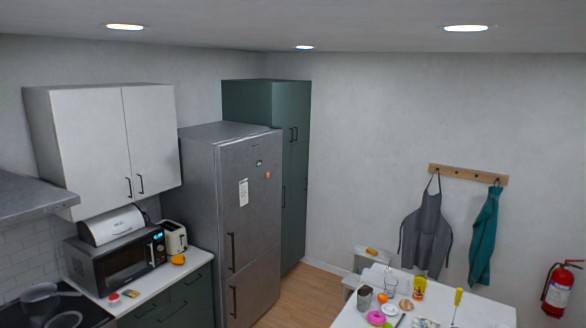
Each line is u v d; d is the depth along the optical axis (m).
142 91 2.119
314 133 3.554
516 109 2.550
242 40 1.958
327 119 3.432
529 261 2.752
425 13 0.837
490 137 2.689
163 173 2.371
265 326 3.046
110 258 2.007
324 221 3.758
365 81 3.126
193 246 2.632
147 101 2.162
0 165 1.825
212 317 2.707
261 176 2.719
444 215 3.033
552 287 2.575
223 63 3.131
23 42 1.815
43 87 1.823
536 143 2.534
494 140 2.679
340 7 0.784
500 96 2.586
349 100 3.255
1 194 1.540
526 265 2.771
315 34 1.477
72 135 1.810
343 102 3.294
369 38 1.612
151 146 2.247
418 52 2.823
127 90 2.032
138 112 2.121
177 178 2.487
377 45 2.111
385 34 1.397
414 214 3.079
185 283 2.356
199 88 2.937
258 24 1.157
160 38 1.938
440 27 1.068
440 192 2.916
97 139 1.930
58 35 1.854
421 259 3.184
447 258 3.018
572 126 2.394
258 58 3.555
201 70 2.920
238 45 2.495
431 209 2.945
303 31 1.359
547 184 2.559
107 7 0.858
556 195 2.544
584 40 1.400
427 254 3.156
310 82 3.396
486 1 0.669
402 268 3.384
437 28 1.097
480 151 2.752
